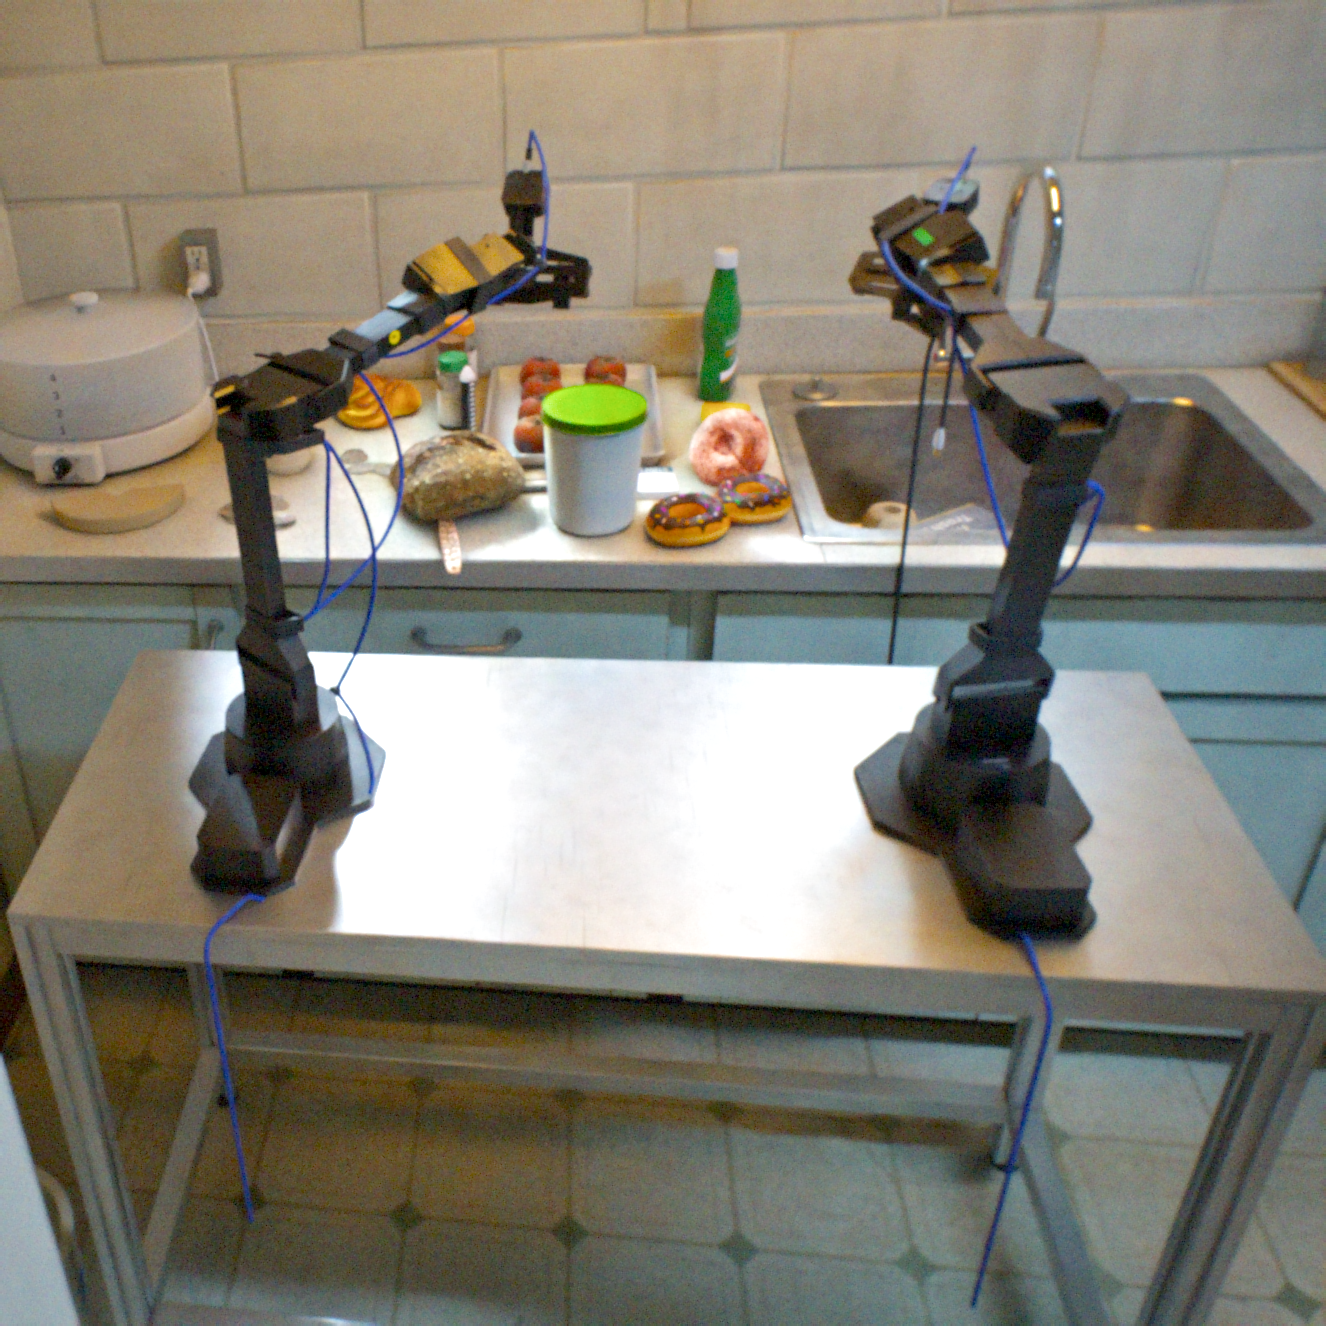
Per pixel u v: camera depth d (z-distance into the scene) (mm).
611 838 1366
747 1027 2184
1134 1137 1959
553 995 2269
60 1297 491
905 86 1933
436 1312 1818
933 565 1628
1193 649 1668
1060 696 1507
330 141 2101
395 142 2087
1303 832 1784
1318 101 1860
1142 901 1236
